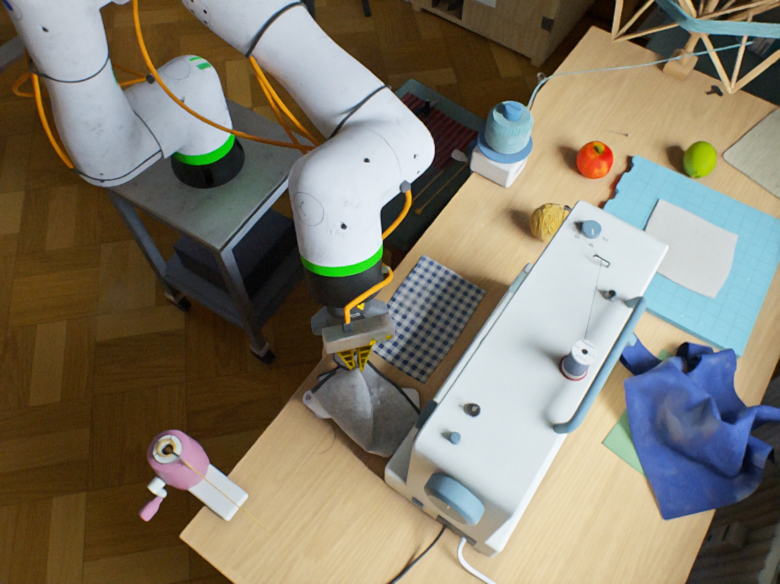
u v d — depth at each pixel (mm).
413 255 1116
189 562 1541
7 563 1533
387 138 775
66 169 2133
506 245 1130
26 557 1541
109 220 2034
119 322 1856
